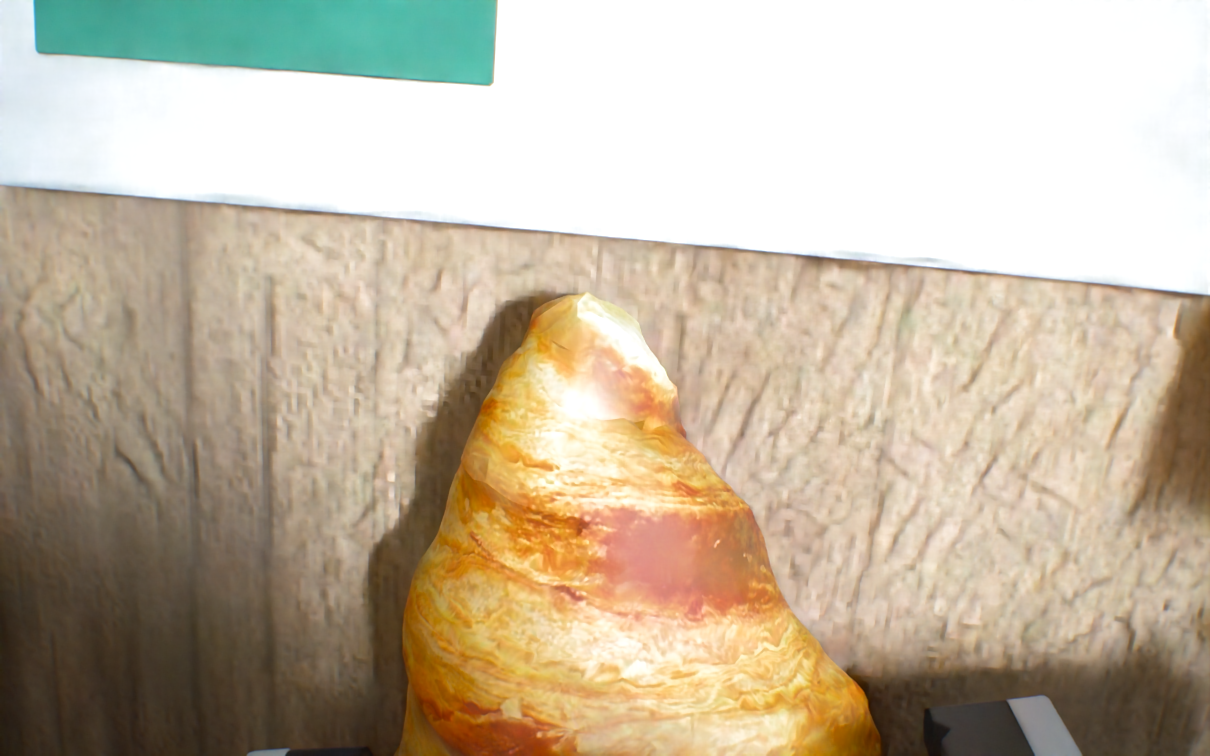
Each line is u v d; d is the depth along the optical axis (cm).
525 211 13.6
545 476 13.4
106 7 13.0
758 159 13.3
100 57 13.3
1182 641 16.1
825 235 13.5
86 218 15.2
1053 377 15.1
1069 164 13.1
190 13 13.0
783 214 13.4
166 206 15.1
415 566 16.4
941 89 12.9
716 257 14.8
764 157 13.2
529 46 13.0
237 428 15.9
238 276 15.3
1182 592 15.8
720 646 13.8
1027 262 13.4
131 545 16.6
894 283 14.8
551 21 12.9
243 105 13.4
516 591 13.6
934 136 13.1
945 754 14.5
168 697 17.3
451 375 15.5
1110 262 13.4
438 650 13.8
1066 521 15.6
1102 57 12.7
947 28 12.7
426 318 15.3
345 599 16.6
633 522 13.4
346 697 17.1
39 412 16.0
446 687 13.8
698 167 13.3
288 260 15.2
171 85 13.4
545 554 13.6
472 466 13.9
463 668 13.6
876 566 16.0
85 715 17.5
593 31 12.9
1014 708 15.2
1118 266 13.4
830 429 15.4
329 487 16.1
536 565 13.6
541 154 13.4
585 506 13.3
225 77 13.3
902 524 15.8
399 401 15.7
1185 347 14.8
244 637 16.9
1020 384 15.1
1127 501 15.5
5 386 15.9
